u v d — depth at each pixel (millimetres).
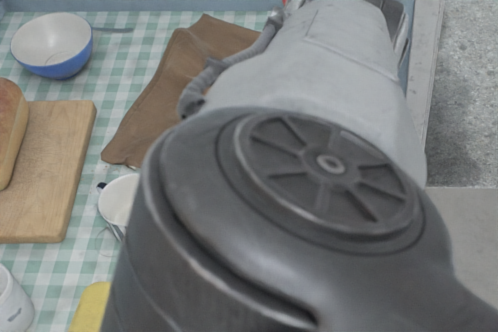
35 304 997
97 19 1348
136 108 1198
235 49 1284
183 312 168
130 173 1128
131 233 183
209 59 288
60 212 1060
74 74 1257
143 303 179
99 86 1243
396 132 246
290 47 268
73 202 1093
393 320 157
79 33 1270
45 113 1179
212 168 173
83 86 1245
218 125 190
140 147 1138
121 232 1006
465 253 1914
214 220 162
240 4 1396
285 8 476
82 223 1075
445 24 2450
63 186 1088
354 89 252
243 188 170
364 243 173
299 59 254
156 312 175
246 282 162
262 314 159
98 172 1131
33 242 1052
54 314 986
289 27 388
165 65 1239
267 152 183
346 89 249
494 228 1958
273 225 164
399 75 1544
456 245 1930
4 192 1085
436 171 2079
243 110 203
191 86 266
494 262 1895
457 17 2469
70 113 1177
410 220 184
